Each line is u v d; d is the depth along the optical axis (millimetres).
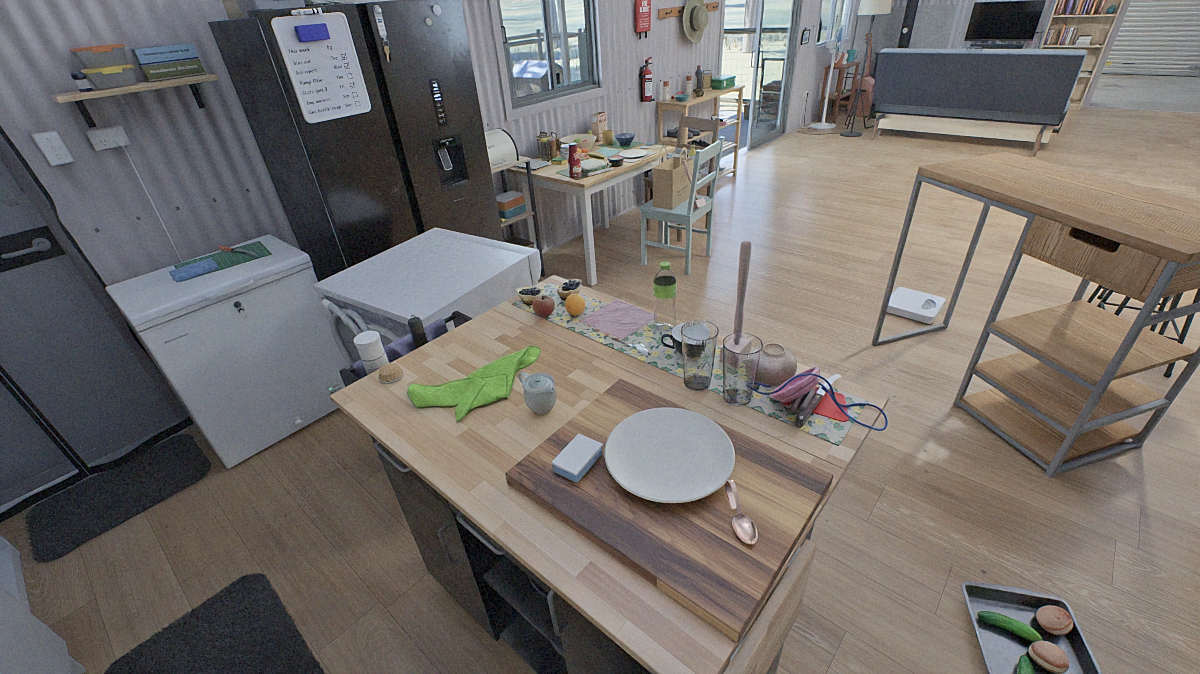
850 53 7148
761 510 955
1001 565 1812
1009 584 1754
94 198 2182
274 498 2284
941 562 1836
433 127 2510
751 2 14359
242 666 1688
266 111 2262
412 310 1799
